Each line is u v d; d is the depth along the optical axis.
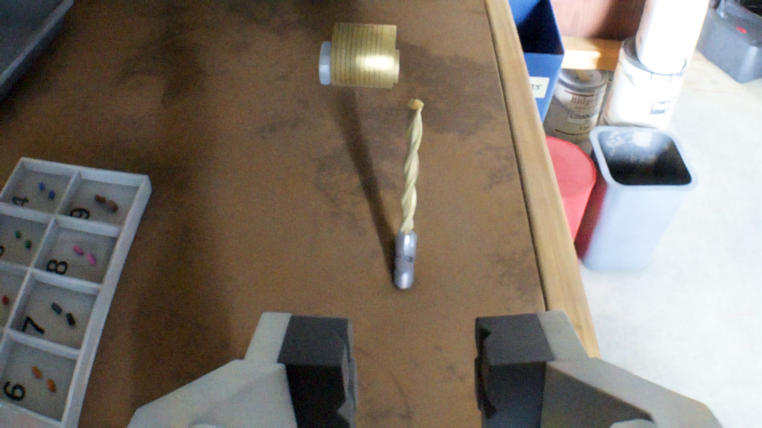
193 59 0.307
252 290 0.195
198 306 0.183
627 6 1.571
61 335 0.152
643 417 0.064
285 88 0.298
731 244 1.485
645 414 0.063
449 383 0.177
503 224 0.242
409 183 0.181
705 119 1.974
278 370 0.072
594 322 1.243
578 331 0.201
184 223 0.213
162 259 0.196
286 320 0.086
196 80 0.292
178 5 0.355
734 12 2.431
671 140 1.363
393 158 0.267
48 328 0.152
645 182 1.443
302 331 0.083
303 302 0.195
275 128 0.271
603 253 1.328
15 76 0.253
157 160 0.239
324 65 0.269
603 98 1.836
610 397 0.068
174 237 0.206
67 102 0.258
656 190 1.200
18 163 0.204
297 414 0.075
